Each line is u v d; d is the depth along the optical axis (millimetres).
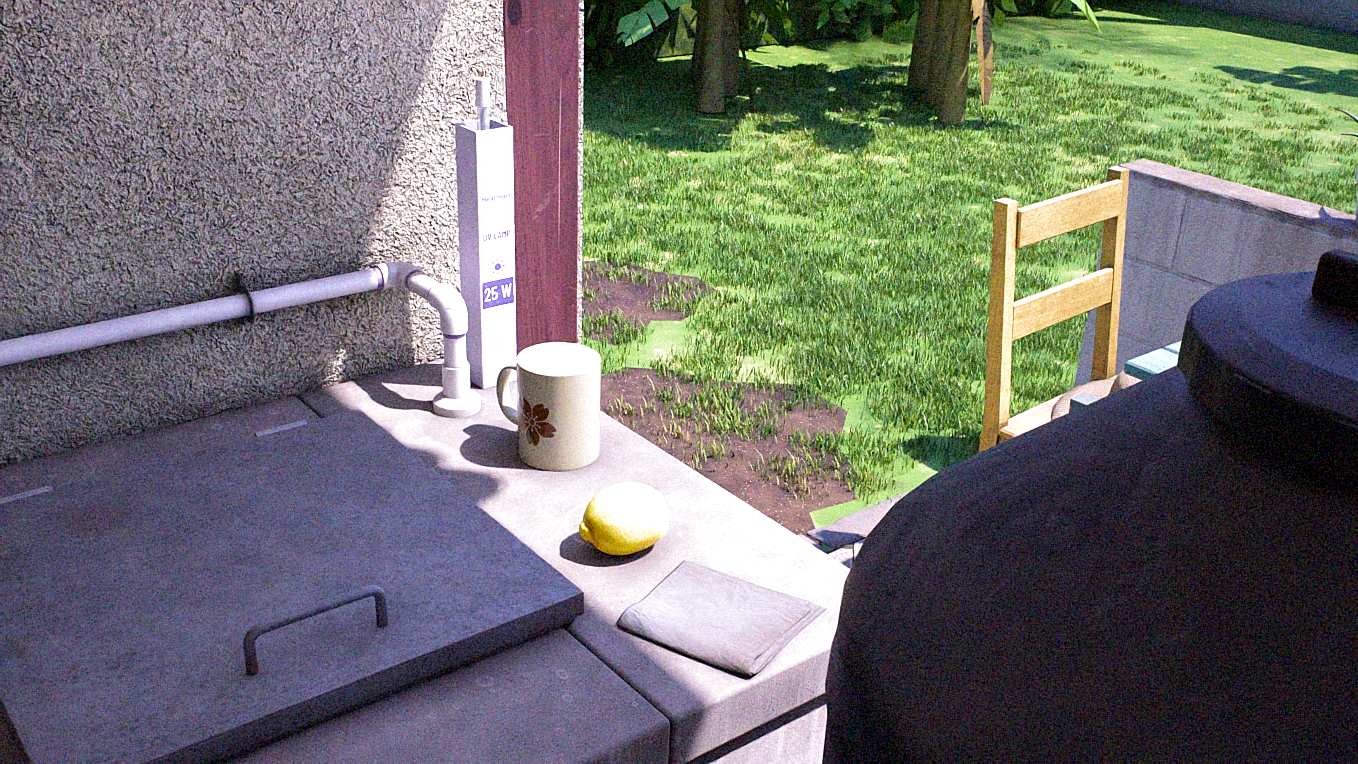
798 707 1273
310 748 1080
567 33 1749
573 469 1528
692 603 1282
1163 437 723
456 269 1777
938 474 943
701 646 1210
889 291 4345
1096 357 2674
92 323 1476
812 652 1228
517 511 1438
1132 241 3021
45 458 1505
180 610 1188
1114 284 2605
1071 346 3995
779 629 1245
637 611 1253
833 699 809
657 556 1366
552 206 1835
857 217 5115
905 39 8654
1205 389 703
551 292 1888
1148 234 2984
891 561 821
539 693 1156
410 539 1312
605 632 1242
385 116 1632
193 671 1110
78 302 1481
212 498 1370
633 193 5210
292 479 1412
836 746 785
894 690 725
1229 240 2831
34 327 1460
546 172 1808
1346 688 600
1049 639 681
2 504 1343
